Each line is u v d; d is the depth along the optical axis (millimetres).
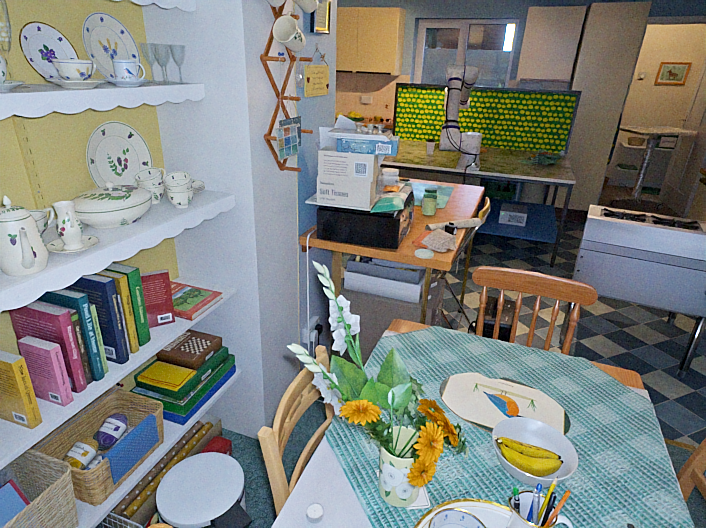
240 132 1618
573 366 1521
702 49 6102
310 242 2105
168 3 1391
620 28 4538
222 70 1556
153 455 1613
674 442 2282
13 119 1249
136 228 1356
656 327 3266
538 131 4944
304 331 2342
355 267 2283
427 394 1367
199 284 1906
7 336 1341
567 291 1856
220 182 1726
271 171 1792
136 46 1545
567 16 4881
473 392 1378
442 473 1110
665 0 4815
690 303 2592
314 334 2357
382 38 5587
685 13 4799
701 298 2560
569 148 5061
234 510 1394
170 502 1395
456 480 1092
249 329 1952
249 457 2098
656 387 2664
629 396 1393
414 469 828
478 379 1435
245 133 1613
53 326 1216
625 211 3230
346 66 5858
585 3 5042
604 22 4563
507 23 5523
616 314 3412
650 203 6146
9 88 1043
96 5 1424
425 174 5718
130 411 1801
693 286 2557
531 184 5412
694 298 2575
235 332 1987
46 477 1362
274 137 1679
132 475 1537
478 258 4276
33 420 1169
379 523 983
